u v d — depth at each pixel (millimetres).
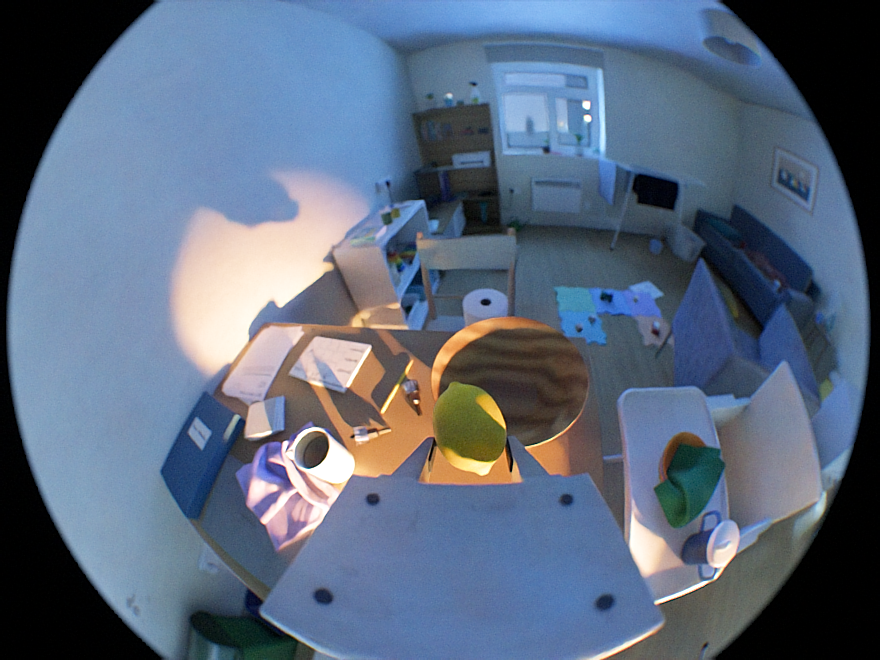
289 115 736
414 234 1841
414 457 153
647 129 1500
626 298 1606
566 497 80
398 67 1535
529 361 496
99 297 204
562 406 385
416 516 81
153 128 209
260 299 825
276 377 611
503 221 2902
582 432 382
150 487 278
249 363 669
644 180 1543
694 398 332
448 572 54
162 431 389
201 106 335
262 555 245
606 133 1759
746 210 1165
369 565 55
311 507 326
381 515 81
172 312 464
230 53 289
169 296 450
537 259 2194
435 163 2204
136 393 322
